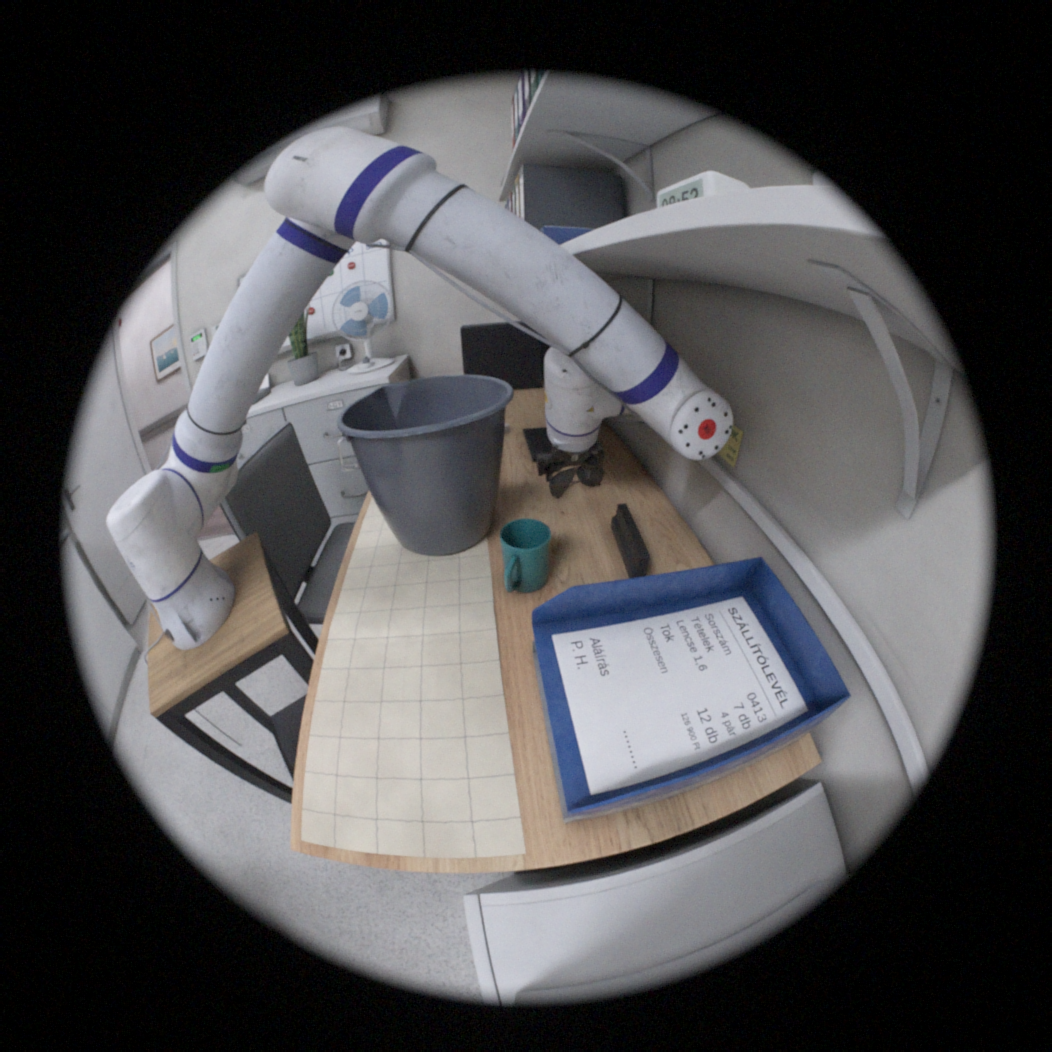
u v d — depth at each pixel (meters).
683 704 0.366
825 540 0.365
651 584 0.456
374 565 0.663
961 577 0.142
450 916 0.580
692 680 0.389
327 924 0.454
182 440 0.392
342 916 0.501
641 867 0.282
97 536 0.968
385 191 0.196
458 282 1.344
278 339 0.398
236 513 0.711
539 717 0.435
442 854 0.286
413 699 0.452
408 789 0.349
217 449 0.450
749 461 0.517
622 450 1.019
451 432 0.495
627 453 1.004
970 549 0.129
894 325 0.138
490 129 0.810
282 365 1.402
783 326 0.358
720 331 0.509
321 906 0.509
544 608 0.453
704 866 0.260
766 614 0.455
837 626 0.327
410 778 0.361
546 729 0.418
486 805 0.340
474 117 0.742
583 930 0.214
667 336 0.696
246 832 0.644
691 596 0.488
